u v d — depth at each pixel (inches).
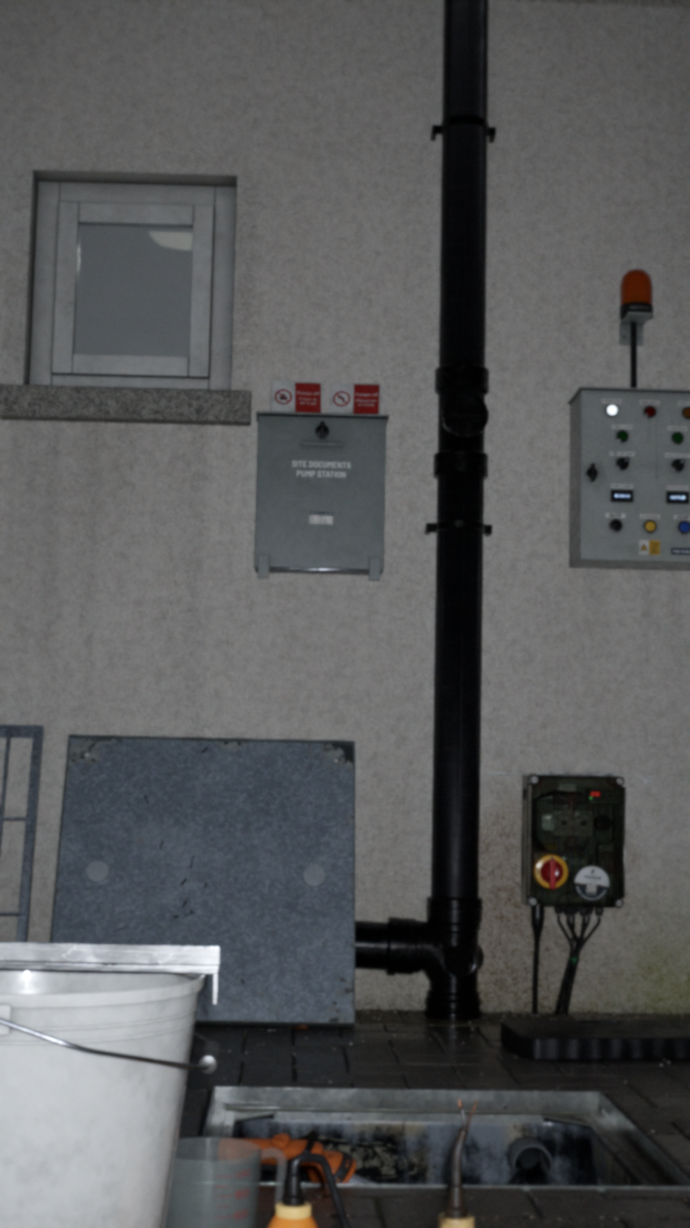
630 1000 152.49
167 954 64.41
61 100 159.04
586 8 161.75
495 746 154.44
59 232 160.16
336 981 142.15
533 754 154.39
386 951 147.29
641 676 155.54
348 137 159.58
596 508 150.26
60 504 155.19
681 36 161.87
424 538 156.05
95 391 154.44
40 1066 56.13
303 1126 111.27
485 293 154.96
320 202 158.99
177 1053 60.16
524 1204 82.99
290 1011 140.71
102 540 155.10
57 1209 56.49
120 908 144.57
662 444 151.04
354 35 160.69
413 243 158.80
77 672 153.82
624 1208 82.49
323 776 151.45
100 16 159.97
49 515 155.14
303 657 154.59
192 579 154.99
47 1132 56.26
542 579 156.13
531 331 158.25
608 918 153.23
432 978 148.04
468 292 153.43
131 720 153.37
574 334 158.47
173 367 159.23
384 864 152.96
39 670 153.58
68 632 154.15
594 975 152.57
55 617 154.25
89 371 158.92
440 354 154.40
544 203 159.73
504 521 156.38
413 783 153.81
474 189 154.54
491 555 156.05
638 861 153.78
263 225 158.53
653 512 150.40
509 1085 115.53
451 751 149.32
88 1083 56.80
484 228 155.12
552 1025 132.94
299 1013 140.66
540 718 154.69
